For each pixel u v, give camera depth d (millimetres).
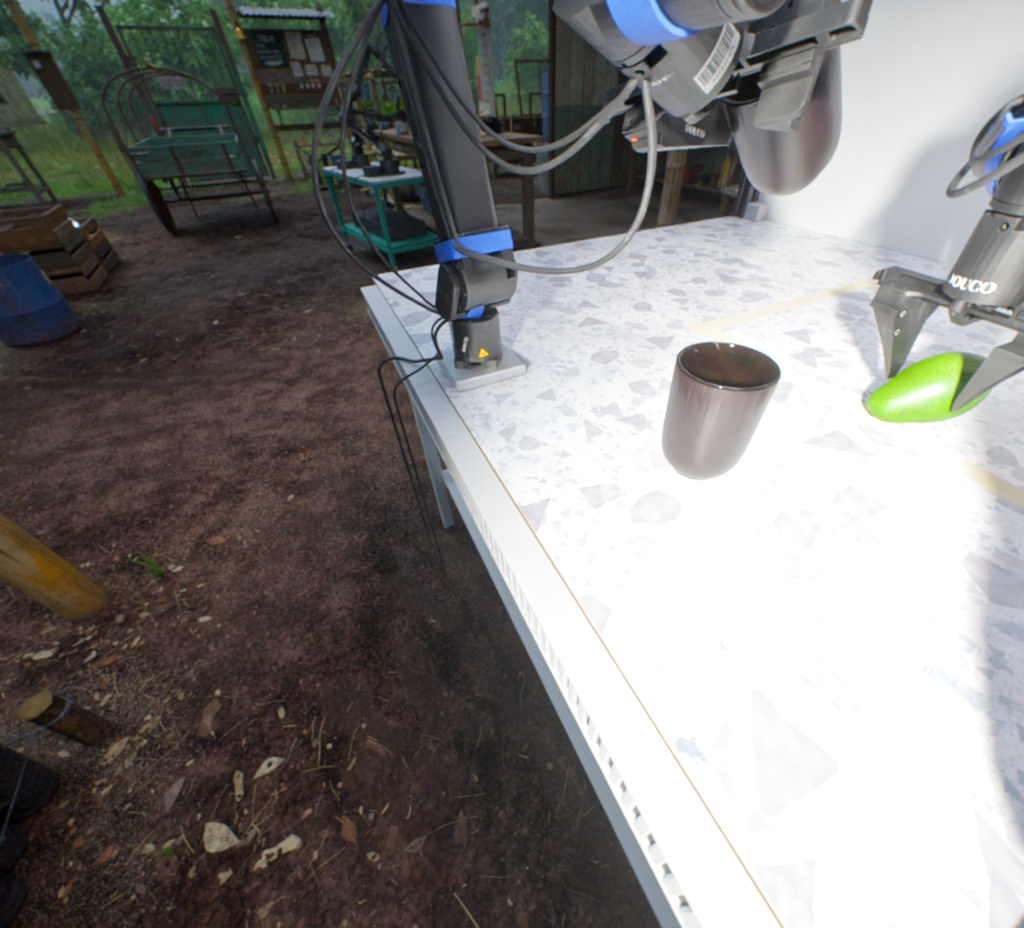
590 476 380
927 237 807
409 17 312
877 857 189
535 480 378
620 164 5437
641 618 277
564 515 346
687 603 285
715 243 929
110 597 1163
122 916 706
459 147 373
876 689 242
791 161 332
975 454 390
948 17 696
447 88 353
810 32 218
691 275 776
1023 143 282
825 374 503
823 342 565
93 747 896
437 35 337
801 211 994
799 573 300
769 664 253
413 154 3110
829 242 915
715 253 874
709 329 602
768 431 423
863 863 188
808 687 243
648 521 339
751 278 757
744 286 728
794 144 320
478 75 3164
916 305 380
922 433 415
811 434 418
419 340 598
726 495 358
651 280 761
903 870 186
